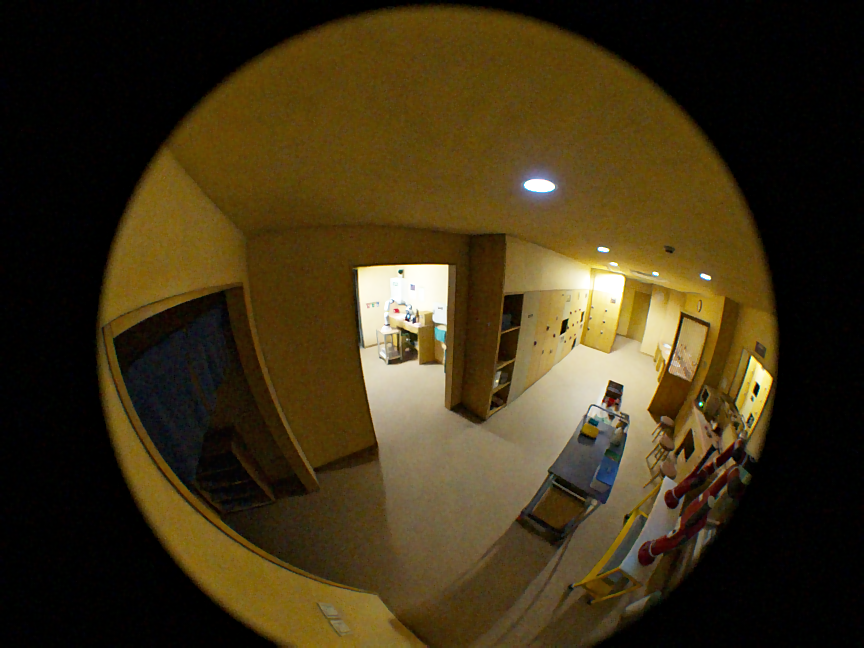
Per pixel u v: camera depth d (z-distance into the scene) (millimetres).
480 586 845
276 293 1279
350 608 304
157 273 124
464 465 2133
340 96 166
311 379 1657
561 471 1105
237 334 958
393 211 1191
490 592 776
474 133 350
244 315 965
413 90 188
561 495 1102
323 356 1682
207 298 888
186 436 283
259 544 803
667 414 2138
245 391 1259
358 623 222
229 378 1141
